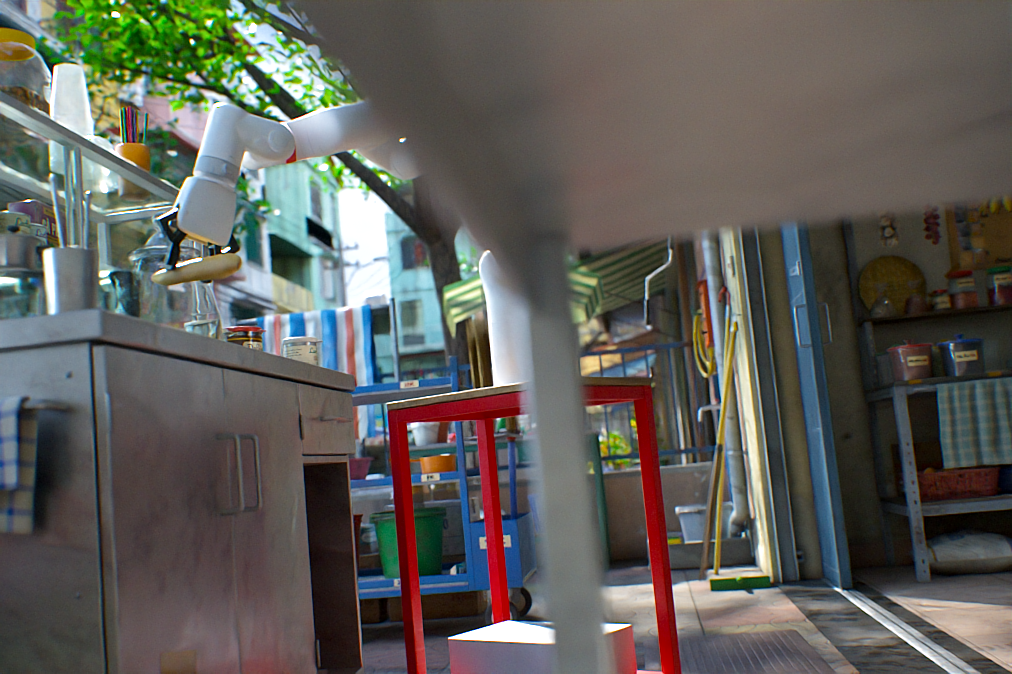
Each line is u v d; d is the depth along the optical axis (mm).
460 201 296
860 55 315
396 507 2124
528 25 271
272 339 6133
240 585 1648
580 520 510
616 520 5844
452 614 4103
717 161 418
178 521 1457
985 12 290
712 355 5520
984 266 4531
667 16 274
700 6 269
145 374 1405
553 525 512
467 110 331
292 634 1854
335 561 2355
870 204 522
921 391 3986
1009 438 3859
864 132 396
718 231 554
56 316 1302
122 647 1270
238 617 1628
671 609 2052
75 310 1349
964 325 4523
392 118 218
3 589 1289
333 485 2373
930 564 3995
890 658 2653
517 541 3557
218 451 1618
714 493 4537
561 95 326
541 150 381
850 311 4602
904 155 434
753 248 4441
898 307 4546
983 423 3880
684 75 318
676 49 297
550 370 520
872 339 4388
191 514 1500
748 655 2829
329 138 1910
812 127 383
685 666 2767
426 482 3626
